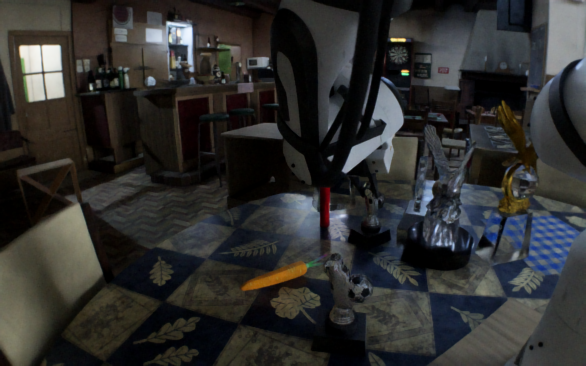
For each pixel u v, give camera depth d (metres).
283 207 0.911
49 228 0.439
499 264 0.591
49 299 0.404
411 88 6.694
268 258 0.649
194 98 3.406
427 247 0.597
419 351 0.397
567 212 0.816
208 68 4.167
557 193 0.923
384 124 0.370
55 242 0.442
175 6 5.034
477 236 0.715
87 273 0.517
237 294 0.532
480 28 5.380
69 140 3.625
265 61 7.555
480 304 0.480
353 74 0.106
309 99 0.271
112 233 2.202
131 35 4.236
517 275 0.547
